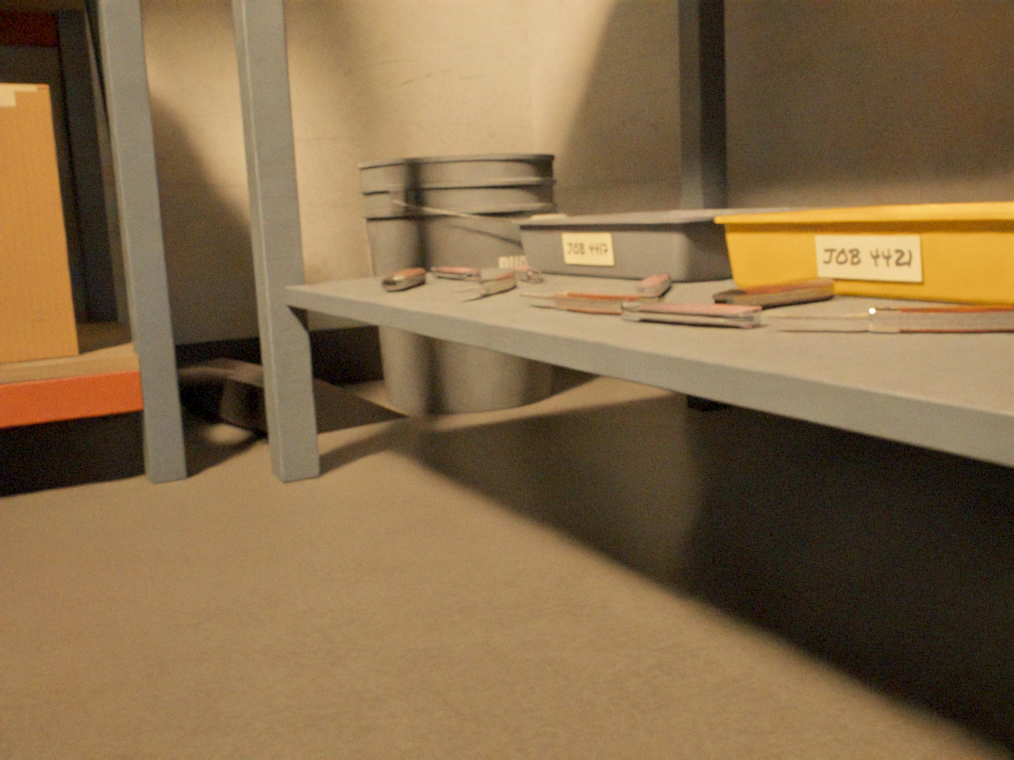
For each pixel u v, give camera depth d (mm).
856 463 1142
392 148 1809
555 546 914
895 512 964
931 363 462
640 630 728
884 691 624
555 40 1827
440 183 1446
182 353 1679
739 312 604
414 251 1482
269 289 1138
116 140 1133
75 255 1591
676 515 986
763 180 1403
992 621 716
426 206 1461
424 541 945
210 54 1649
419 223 1470
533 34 1891
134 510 1091
